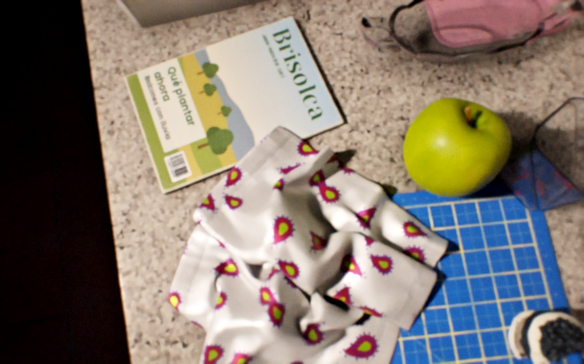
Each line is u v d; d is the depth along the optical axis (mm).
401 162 417
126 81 435
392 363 363
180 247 394
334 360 358
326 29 460
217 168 408
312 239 362
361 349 362
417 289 369
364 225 379
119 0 411
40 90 1436
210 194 403
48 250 1284
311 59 441
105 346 1206
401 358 364
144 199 407
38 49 1482
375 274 367
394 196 405
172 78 436
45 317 1231
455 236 394
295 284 363
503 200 403
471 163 323
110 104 435
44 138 1386
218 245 386
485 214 400
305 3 469
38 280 1259
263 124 421
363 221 383
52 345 1208
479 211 400
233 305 347
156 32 459
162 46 455
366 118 430
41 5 1532
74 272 1265
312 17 464
